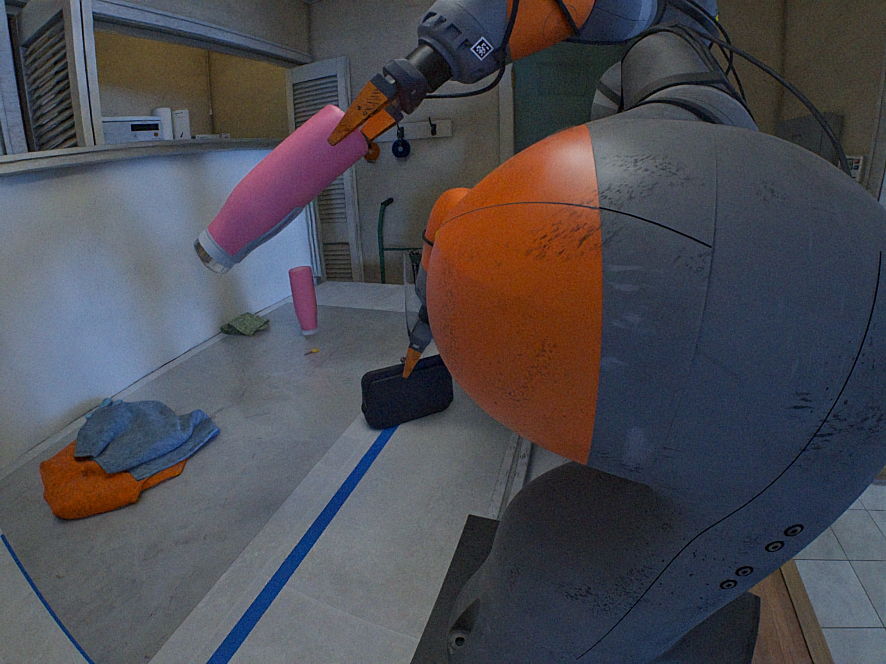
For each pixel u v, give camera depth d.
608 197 0.104
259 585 0.408
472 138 1.783
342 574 0.435
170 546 0.442
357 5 1.603
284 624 0.361
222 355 1.040
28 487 0.490
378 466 0.630
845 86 0.752
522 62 1.531
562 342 0.114
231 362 0.997
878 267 0.065
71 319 0.693
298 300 1.062
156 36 0.976
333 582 0.423
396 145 1.875
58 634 0.278
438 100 1.743
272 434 0.706
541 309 0.116
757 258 0.079
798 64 0.980
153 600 0.357
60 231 0.633
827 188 0.073
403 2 1.538
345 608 0.389
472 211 0.148
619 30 0.370
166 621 0.335
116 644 0.290
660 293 0.093
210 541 0.462
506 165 0.158
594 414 0.117
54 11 0.512
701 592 0.128
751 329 0.081
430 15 0.302
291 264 1.543
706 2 0.372
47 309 0.630
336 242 2.302
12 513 0.426
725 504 0.108
